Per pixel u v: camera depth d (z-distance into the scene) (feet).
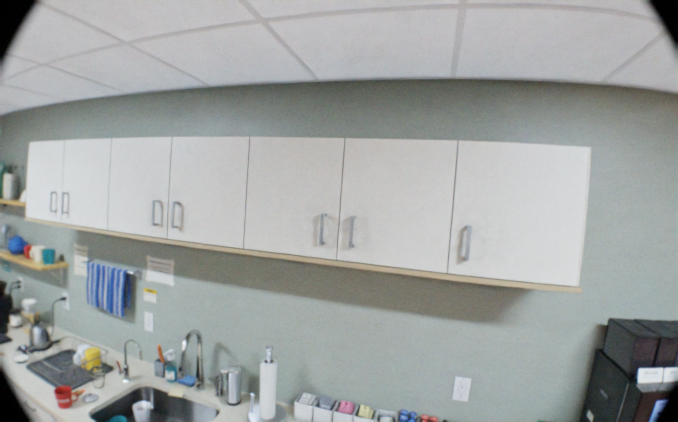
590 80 3.893
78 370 5.358
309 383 5.170
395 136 4.703
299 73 4.714
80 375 5.084
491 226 3.334
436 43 3.497
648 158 3.808
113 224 4.723
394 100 4.692
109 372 5.517
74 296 6.652
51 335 6.387
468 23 3.013
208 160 4.220
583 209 3.087
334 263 3.777
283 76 4.872
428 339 4.654
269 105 5.222
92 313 6.498
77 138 6.489
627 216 3.910
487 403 4.445
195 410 5.212
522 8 2.632
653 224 3.813
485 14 2.820
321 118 4.994
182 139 4.326
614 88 3.897
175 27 3.405
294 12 3.073
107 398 4.762
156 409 5.432
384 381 4.841
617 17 2.444
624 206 3.918
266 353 5.361
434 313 4.623
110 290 5.974
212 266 5.593
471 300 4.484
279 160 3.949
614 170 3.941
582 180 3.082
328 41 3.658
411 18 3.038
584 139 4.035
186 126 5.668
